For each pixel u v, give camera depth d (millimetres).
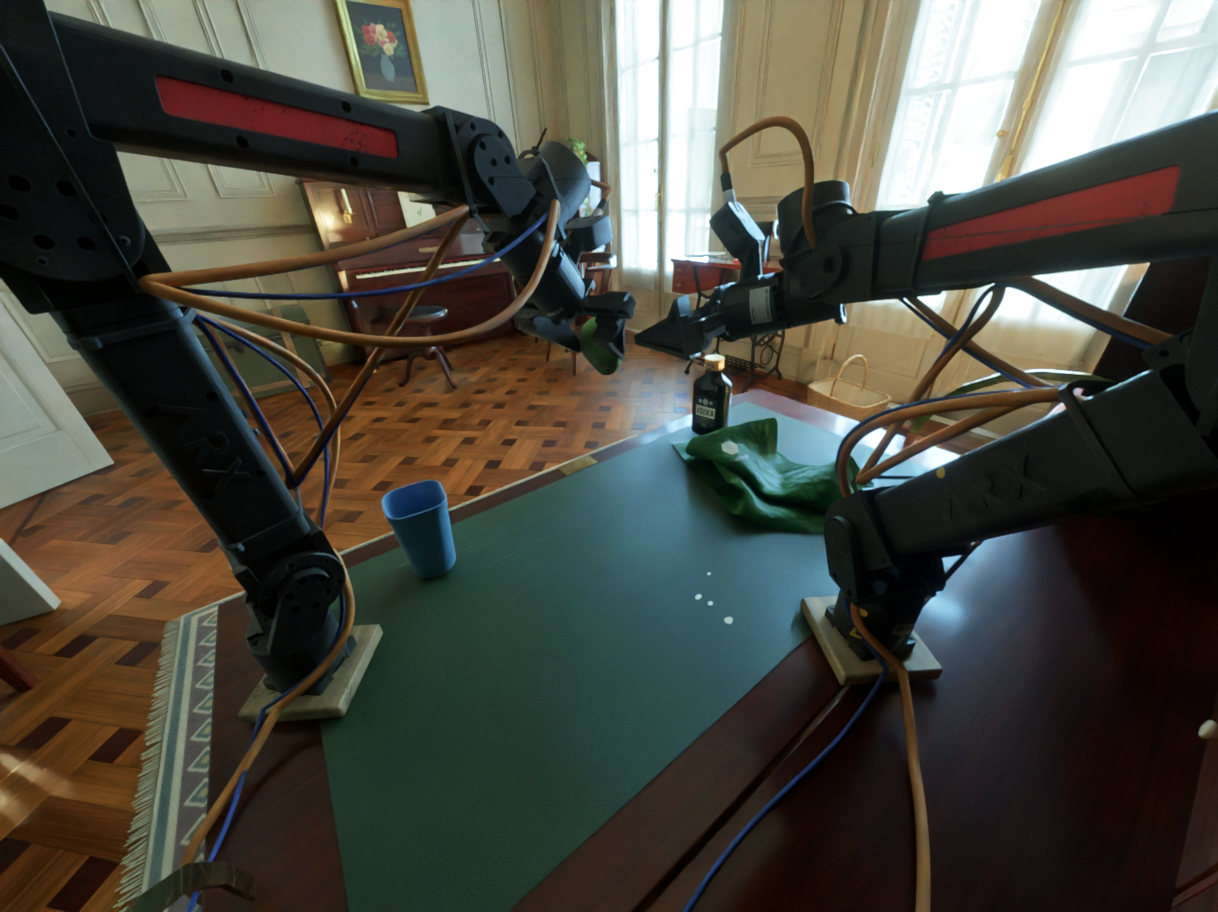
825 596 470
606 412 2679
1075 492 210
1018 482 234
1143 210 176
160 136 231
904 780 324
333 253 282
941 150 2053
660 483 667
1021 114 1803
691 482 666
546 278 441
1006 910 264
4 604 1435
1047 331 1961
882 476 350
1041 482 224
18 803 1011
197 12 2659
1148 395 180
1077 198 196
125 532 1872
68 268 212
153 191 2824
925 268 275
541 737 361
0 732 1155
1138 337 232
